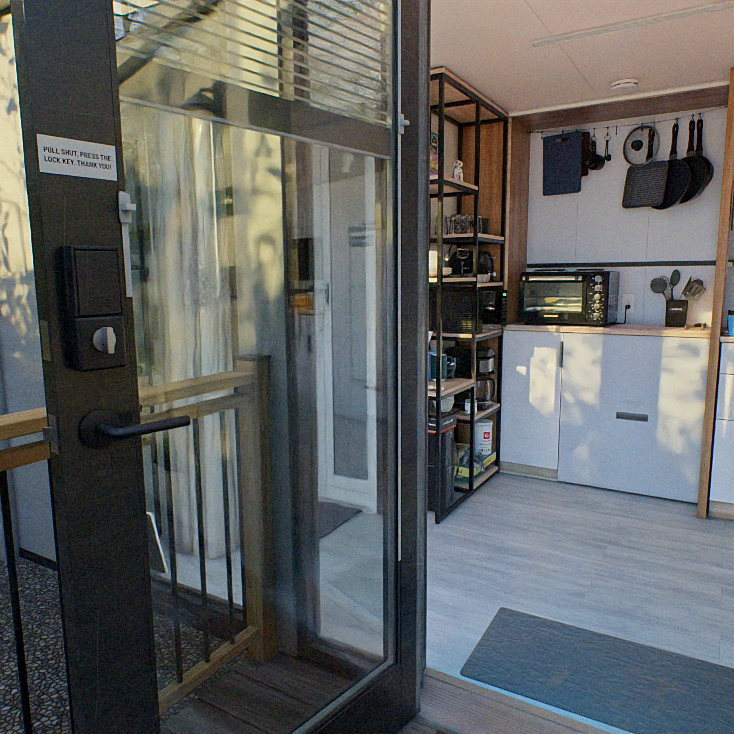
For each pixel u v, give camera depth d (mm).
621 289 3633
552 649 1982
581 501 3283
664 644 2012
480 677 1848
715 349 2915
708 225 3358
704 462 3003
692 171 3299
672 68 2746
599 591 2351
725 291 3358
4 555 2726
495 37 2371
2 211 2497
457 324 3325
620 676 1847
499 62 2651
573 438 3510
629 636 2058
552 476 3618
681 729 1630
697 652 1968
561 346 3456
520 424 3664
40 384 2519
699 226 3381
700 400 3144
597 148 3600
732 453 2935
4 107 2395
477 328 3277
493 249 3615
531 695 1767
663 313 3532
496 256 3611
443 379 3237
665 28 2297
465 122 3574
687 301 3340
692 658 1930
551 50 2514
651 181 3405
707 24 2263
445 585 2406
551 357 3514
